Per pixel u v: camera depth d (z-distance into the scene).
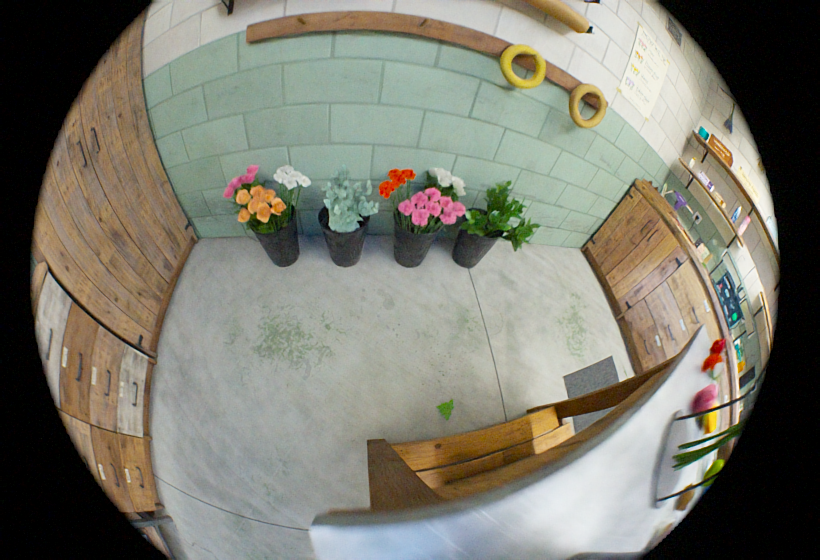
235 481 0.501
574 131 0.860
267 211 0.751
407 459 0.582
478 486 0.184
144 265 0.648
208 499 0.373
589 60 0.495
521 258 1.528
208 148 0.741
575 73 0.583
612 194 1.220
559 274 1.509
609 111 0.704
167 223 0.817
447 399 0.919
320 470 0.650
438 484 0.533
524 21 0.425
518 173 1.116
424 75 0.685
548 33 0.446
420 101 0.783
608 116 0.732
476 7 0.409
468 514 0.076
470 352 1.069
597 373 1.050
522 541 0.057
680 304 0.736
